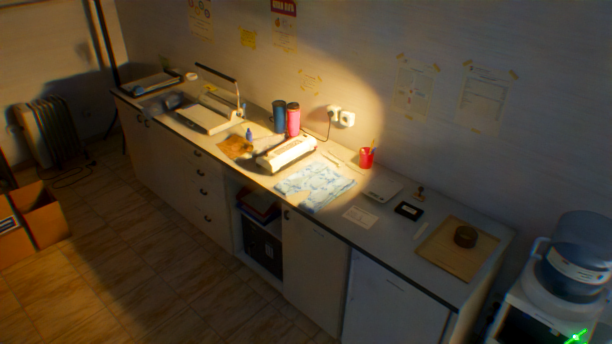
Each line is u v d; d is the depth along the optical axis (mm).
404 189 2202
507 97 1751
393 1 1922
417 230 1953
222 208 2701
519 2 1573
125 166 3876
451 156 2058
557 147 1699
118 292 2734
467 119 1916
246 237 2802
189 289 2763
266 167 2269
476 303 1917
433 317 1778
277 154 2291
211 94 2849
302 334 2510
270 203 2596
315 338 2490
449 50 1838
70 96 3850
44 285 2769
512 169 1870
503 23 1642
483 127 1880
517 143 1805
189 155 2705
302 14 2330
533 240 1946
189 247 3067
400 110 2149
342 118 2404
